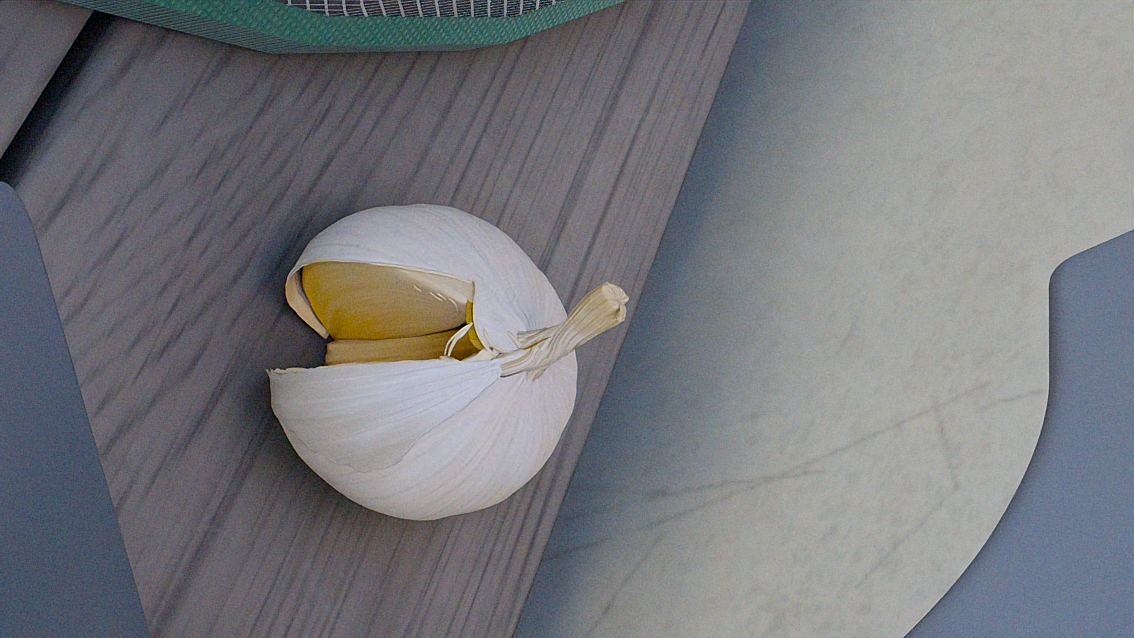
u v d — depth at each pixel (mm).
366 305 345
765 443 436
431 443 333
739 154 500
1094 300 70
